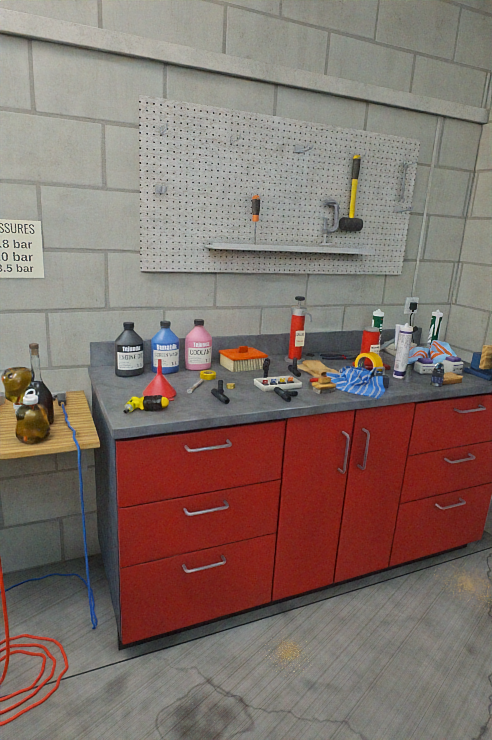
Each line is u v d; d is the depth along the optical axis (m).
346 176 2.110
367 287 2.356
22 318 1.769
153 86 1.722
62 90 1.614
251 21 1.792
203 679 1.607
